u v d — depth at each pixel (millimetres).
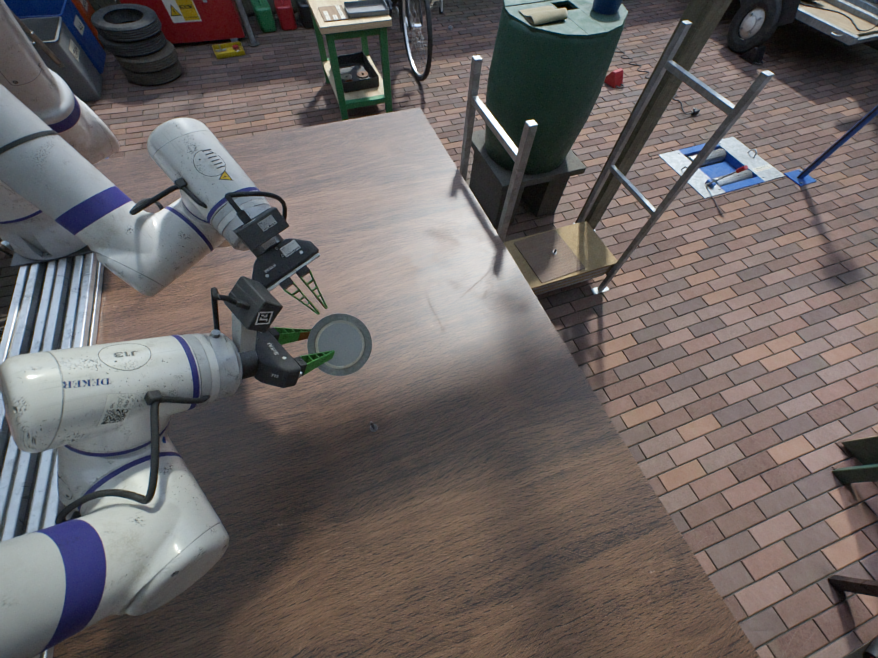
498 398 846
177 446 768
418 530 704
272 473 747
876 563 1379
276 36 3333
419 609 642
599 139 2692
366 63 2787
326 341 627
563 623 640
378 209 1150
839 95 3066
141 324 914
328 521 707
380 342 911
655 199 2374
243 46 3220
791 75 3223
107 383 364
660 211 1466
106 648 609
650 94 1380
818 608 1303
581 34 1340
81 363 358
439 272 1029
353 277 1011
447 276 1023
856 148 2700
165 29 3033
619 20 1405
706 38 1315
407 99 2885
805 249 2183
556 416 829
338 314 632
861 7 3100
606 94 3016
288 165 1245
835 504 1475
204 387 439
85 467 406
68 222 538
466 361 892
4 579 279
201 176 542
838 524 1440
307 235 1085
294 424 800
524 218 2243
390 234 1097
